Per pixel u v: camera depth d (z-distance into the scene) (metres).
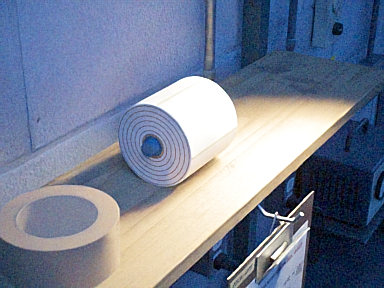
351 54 1.795
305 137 0.903
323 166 1.558
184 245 0.676
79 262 0.595
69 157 0.898
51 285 0.598
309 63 1.171
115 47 0.922
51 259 0.586
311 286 1.653
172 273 0.644
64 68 0.845
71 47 0.846
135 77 0.980
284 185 1.480
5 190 0.811
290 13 1.336
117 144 0.882
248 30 1.185
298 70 1.139
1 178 0.801
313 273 1.699
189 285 1.311
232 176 0.805
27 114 0.814
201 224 0.711
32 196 0.664
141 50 0.975
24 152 0.827
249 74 1.120
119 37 0.924
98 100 0.920
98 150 0.949
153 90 1.035
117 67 0.937
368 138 1.643
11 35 0.760
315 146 0.903
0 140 0.783
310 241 1.634
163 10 0.997
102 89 0.921
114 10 0.900
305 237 0.907
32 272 0.594
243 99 1.022
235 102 1.011
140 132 0.766
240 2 1.193
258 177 0.803
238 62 1.247
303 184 1.608
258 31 1.174
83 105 0.895
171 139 0.744
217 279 1.420
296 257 0.896
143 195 0.764
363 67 1.153
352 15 1.719
